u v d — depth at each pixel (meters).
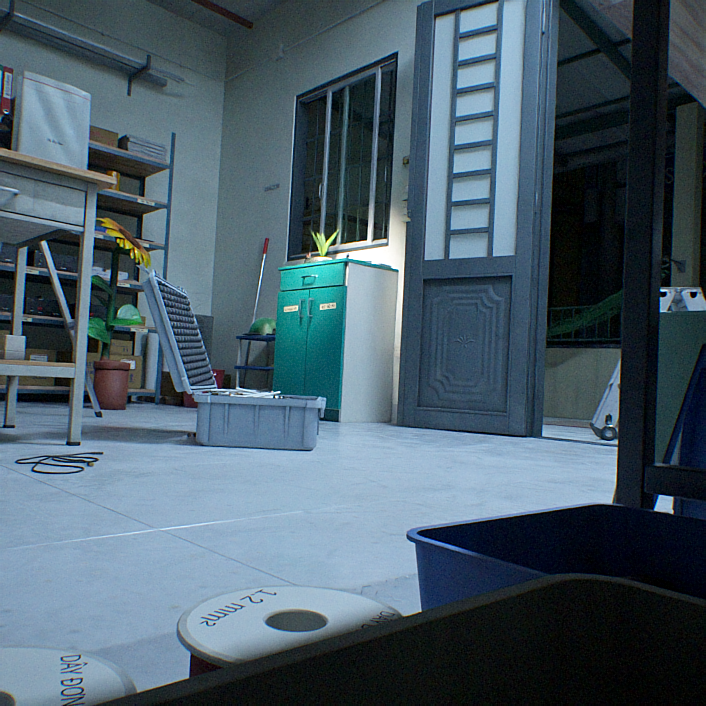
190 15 5.172
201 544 0.900
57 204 1.910
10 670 0.283
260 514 1.115
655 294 0.711
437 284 3.490
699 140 5.215
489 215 3.354
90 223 1.974
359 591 0.734
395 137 4.025
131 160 4.570
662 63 0.720
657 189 0.713
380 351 3.835
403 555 0.897
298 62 4.769
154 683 0.493
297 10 4.817
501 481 1.661
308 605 0.383
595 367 5.724
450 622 0.236
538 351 3.271
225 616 0.359
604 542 0.666
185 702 0.168
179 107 5.194
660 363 0.821
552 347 6.015
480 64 3.447
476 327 3.361
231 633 0.336
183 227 5.226
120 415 3.322
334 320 3.680
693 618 0.264
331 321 3.698
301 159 4.783
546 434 3.544
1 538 0.879
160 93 5.082
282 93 4.884
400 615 0.376
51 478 1.364
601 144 6.398
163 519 1.040
